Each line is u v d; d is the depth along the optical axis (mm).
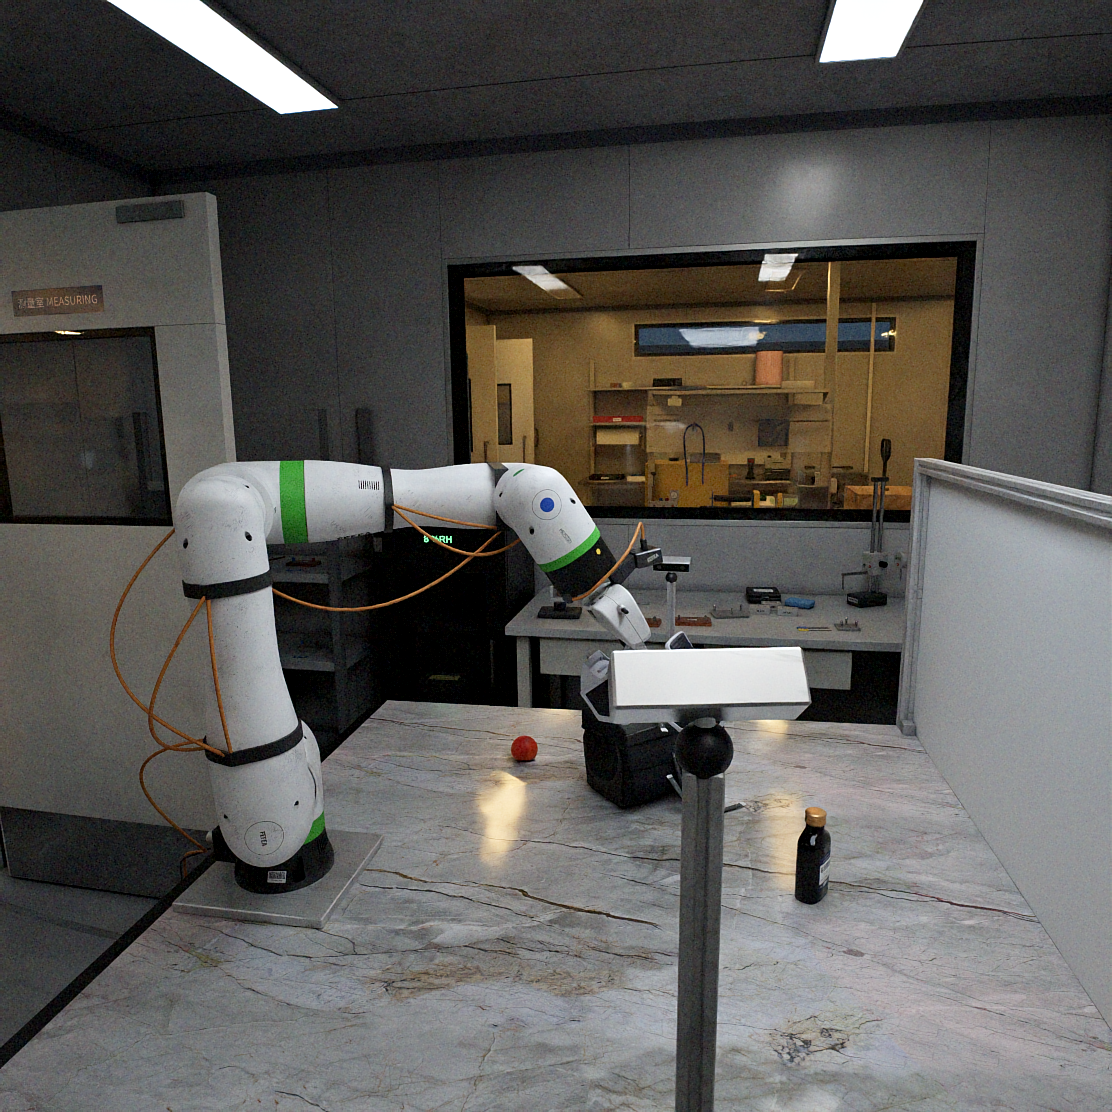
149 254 2059
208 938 1129
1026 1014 960
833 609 2708
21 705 2414
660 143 2760
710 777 371
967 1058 897
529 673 2605
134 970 1061
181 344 2087
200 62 2112
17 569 2325
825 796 1526
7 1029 1909
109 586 2269
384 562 2794
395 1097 860
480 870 1296
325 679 3410
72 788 2431
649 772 1470
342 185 3011
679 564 1821
